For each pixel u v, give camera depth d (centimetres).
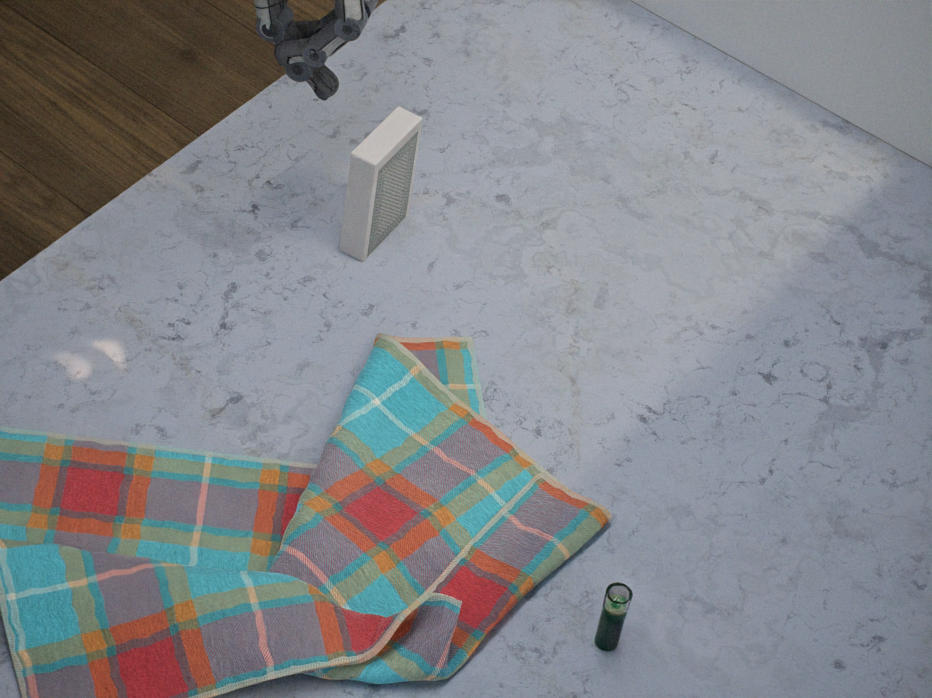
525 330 166.9
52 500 151.6
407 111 167.1
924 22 176.7
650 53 188.8
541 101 183.4
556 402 162.7
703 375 166.0
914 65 179.3
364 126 179.1
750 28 186.9
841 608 153.6
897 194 181.0
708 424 163.0
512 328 166.9
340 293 167.2
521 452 158.7
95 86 291.8
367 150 163.9
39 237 273.6
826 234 177.1
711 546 155.8
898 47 179.3
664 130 182.8
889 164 183.2
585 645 149.3
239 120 177.9
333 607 145.4
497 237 172.8
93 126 287.0
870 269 175.1
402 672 144.6
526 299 168.9
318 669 144.0
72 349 160.8
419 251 170.9
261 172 174.5
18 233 273.6
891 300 173.2
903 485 161.3
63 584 145.5
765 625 152.0
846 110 185.5
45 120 286.7
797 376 167.0
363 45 185.4
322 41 159.8
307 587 145.7
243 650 143.2
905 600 154.7
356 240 168.4
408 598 149.3
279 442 157.4
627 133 182.1
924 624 153.5
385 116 180.1
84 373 159.5
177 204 171.2
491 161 178.2
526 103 183.0
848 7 180.1
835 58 183.5
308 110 179.6
